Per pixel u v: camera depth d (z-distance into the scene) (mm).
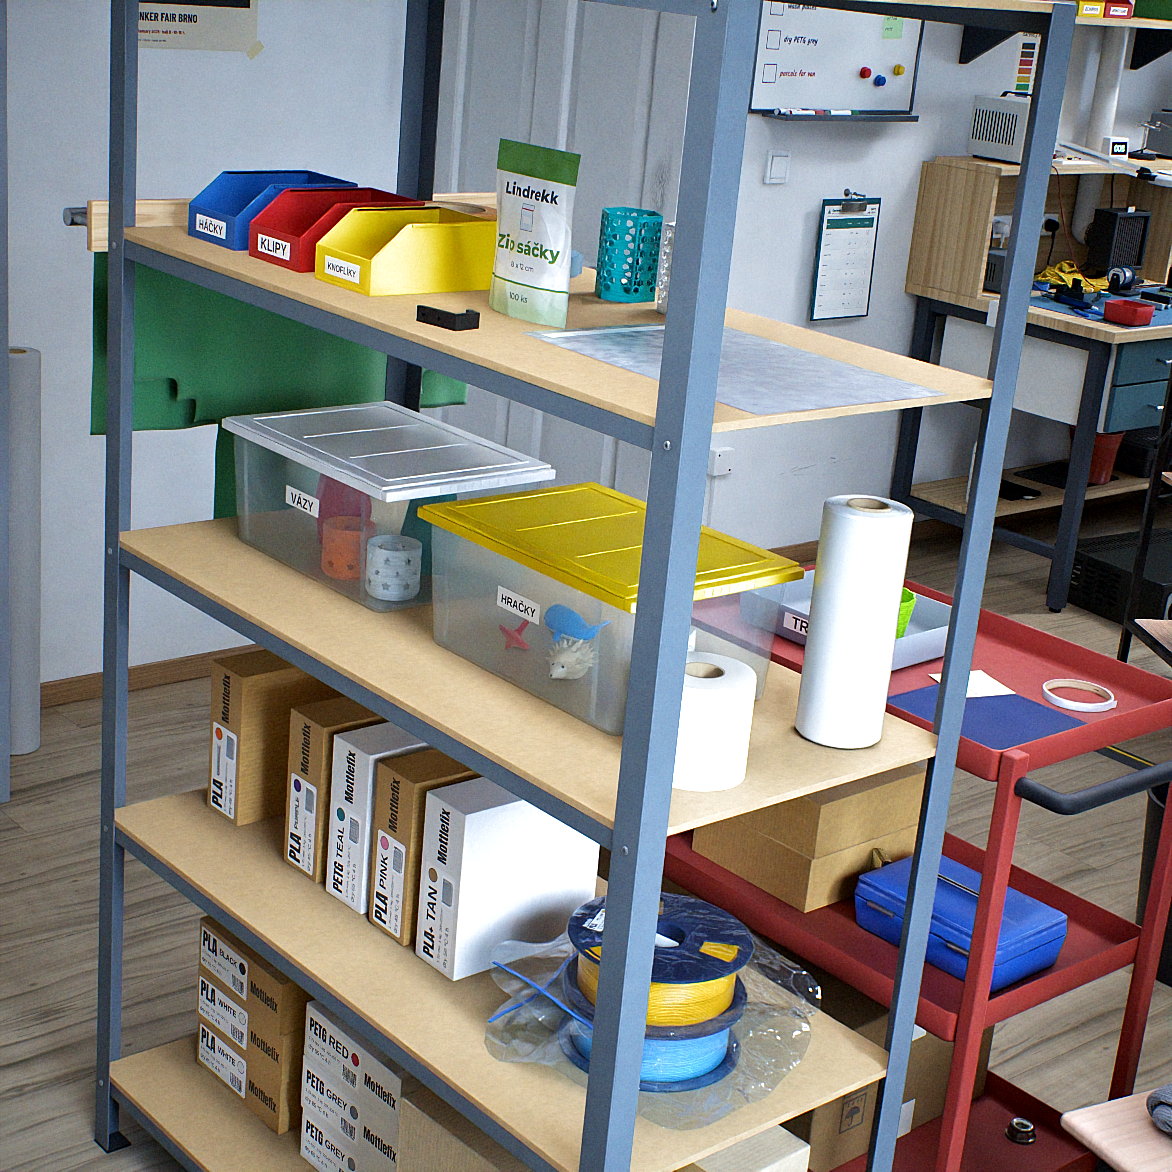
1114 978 3505
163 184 4043
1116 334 5133
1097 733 2275
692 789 1923
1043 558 5925
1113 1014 3385
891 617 2020
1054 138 1904
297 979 2319
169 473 4251
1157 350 5312
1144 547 4911
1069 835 4061
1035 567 5830
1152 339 5246
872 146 5369
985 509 2009
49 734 4087
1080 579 5488
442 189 4390
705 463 1725
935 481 5916
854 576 1993
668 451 1712
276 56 4123
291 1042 2605
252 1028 2648
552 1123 2047
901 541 1994
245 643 4511
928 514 5721
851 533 1983
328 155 4274
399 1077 2389
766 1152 2243
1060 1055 3242
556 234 2036
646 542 1750
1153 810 3463
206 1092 2717
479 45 4216
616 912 1854
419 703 2073
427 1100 2280
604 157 3913
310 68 4183
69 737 4081
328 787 2462
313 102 4212
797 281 5335
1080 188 5934
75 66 3849
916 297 5674
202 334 2588
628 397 1786
